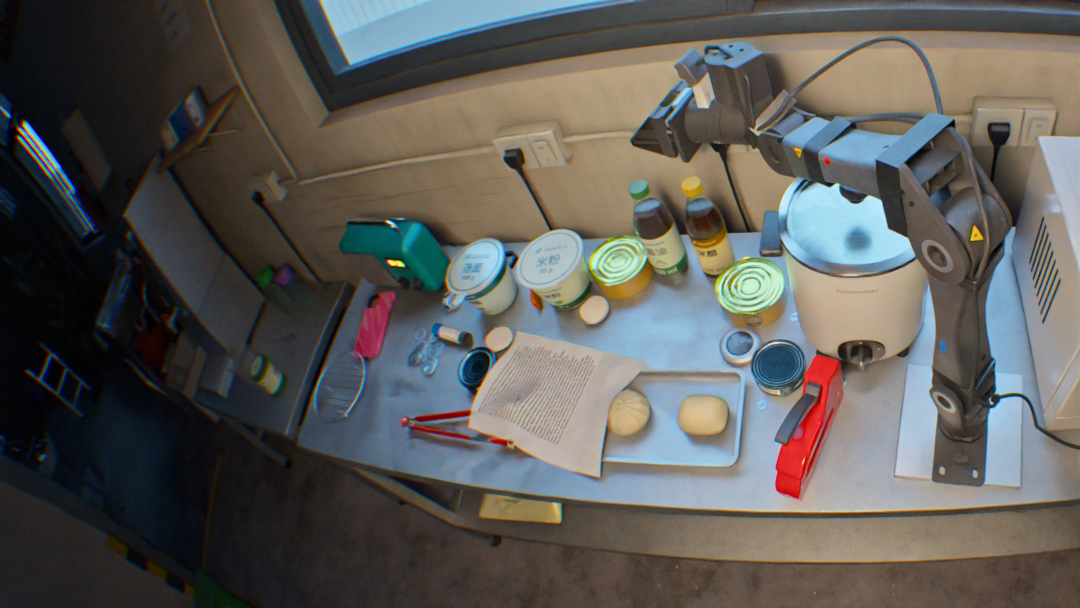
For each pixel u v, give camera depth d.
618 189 1.142
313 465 1.461
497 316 0.950
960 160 0.524
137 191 0.519
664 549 1.222
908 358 0.901
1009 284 0.986
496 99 0.929
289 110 0.837
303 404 1.035
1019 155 1.101
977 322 0.560
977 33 0.943
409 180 1.067
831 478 0.783
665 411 0.839
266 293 1.230
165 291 0.735
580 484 0.766
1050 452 0.800
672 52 0.925
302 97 0.833
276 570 1.153
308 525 1.311
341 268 1.311
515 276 1.007
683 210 1.202
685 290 0.984
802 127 0.627
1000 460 0.784
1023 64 0.933
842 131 0.593
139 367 1.385
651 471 0.784
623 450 0.798
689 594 1.360
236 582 1.032
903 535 1.253
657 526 1.255
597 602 1.326
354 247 0.870
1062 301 0.733
